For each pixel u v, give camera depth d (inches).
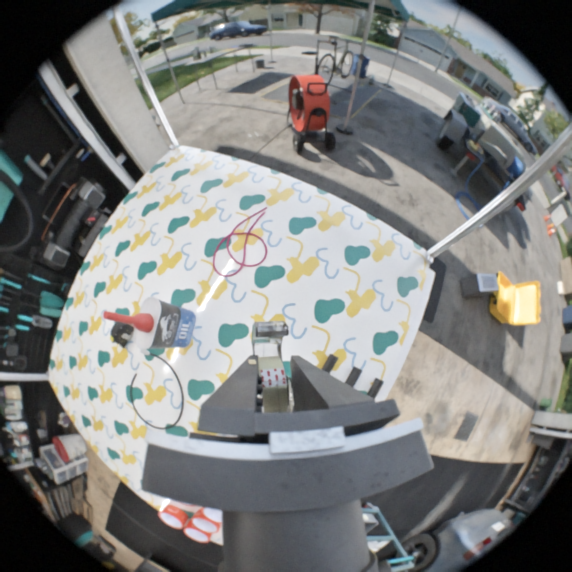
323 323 18.76
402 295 19.38
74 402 15.18
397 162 69.35
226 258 20.38
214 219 21.60
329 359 17.17
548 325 48.74
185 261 20.36
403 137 75.64
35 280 23.22
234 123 76.15
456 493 31.71
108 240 21.44
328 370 16.94
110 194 39.55
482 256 58.72
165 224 21.64
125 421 15.53
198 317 18.89
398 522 31.41
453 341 50.84
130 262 20.47
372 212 61.81
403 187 65.43
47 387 28.78
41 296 25.37
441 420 44.15
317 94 45.88
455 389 46.64
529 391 40.69
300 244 20.73
